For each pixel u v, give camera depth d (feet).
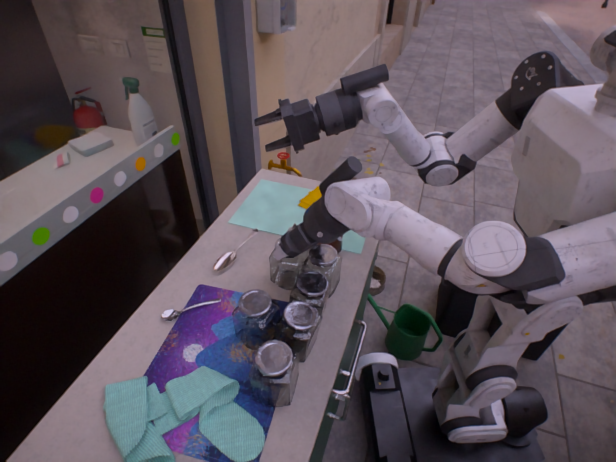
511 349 3.029
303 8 5.701
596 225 1.456
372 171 10.038
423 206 8.880
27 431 3.485
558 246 1.476
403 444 4.201
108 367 2.391
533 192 2.139
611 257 1.384
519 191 2.356
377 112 2.375
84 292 3.803
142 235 4.481
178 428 2.107
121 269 4.265
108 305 4.195
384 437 4.256
